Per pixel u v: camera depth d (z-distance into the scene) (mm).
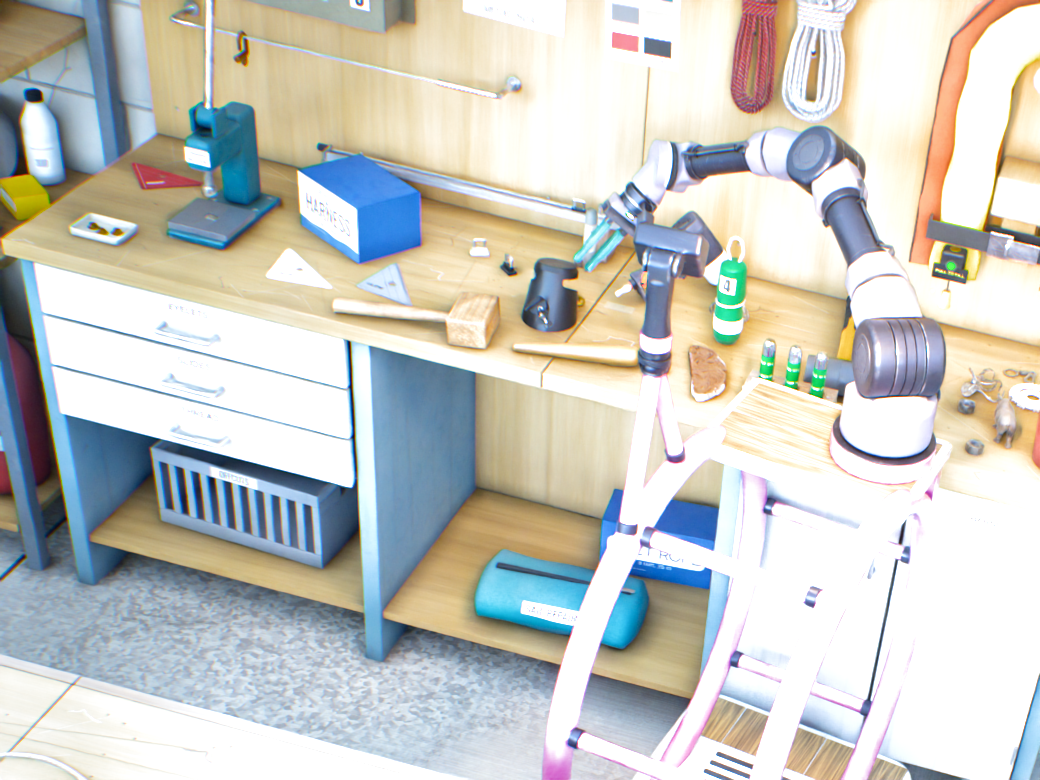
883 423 2768
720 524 3368
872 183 3429
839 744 3530
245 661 3744
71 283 3338
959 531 3232
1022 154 3325
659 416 2650
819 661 2565
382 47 3484
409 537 3770
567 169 3559
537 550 3969
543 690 3813
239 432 3472
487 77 3474
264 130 3660
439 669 3816
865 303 2775
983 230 3344
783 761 2570
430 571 3853
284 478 4026
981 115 3177
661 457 3953
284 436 3453
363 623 3897
